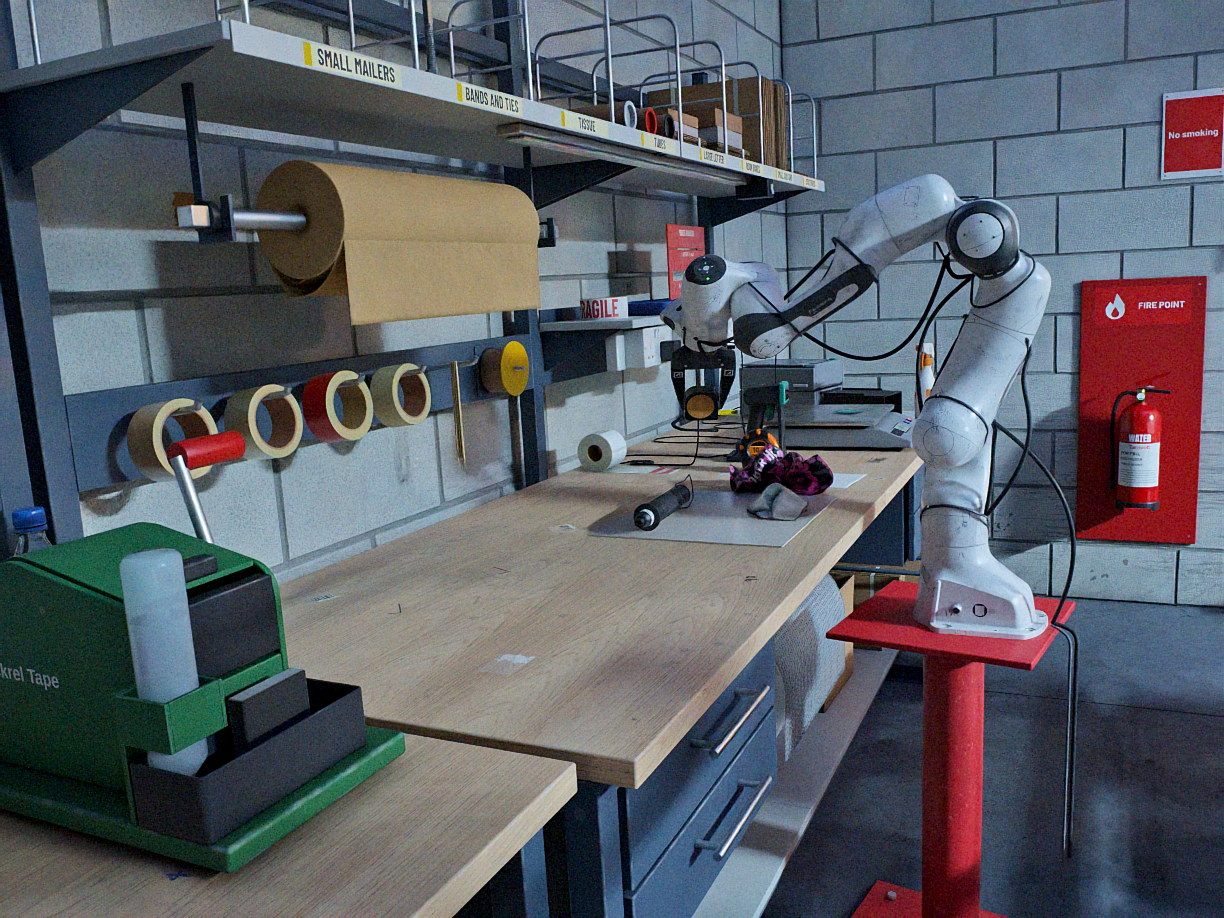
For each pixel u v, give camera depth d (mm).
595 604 1383
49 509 1218
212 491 1532
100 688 832
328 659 1227
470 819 834
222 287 1544
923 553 1765
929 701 1797
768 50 3988
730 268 1748
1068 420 3933
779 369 2985
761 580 1450
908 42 3931
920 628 1740
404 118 1482
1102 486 3910
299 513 1702
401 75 1222
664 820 1107
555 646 1229
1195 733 2832
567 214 2525
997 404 1650
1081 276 3820
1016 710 3055
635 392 2924
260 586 907
